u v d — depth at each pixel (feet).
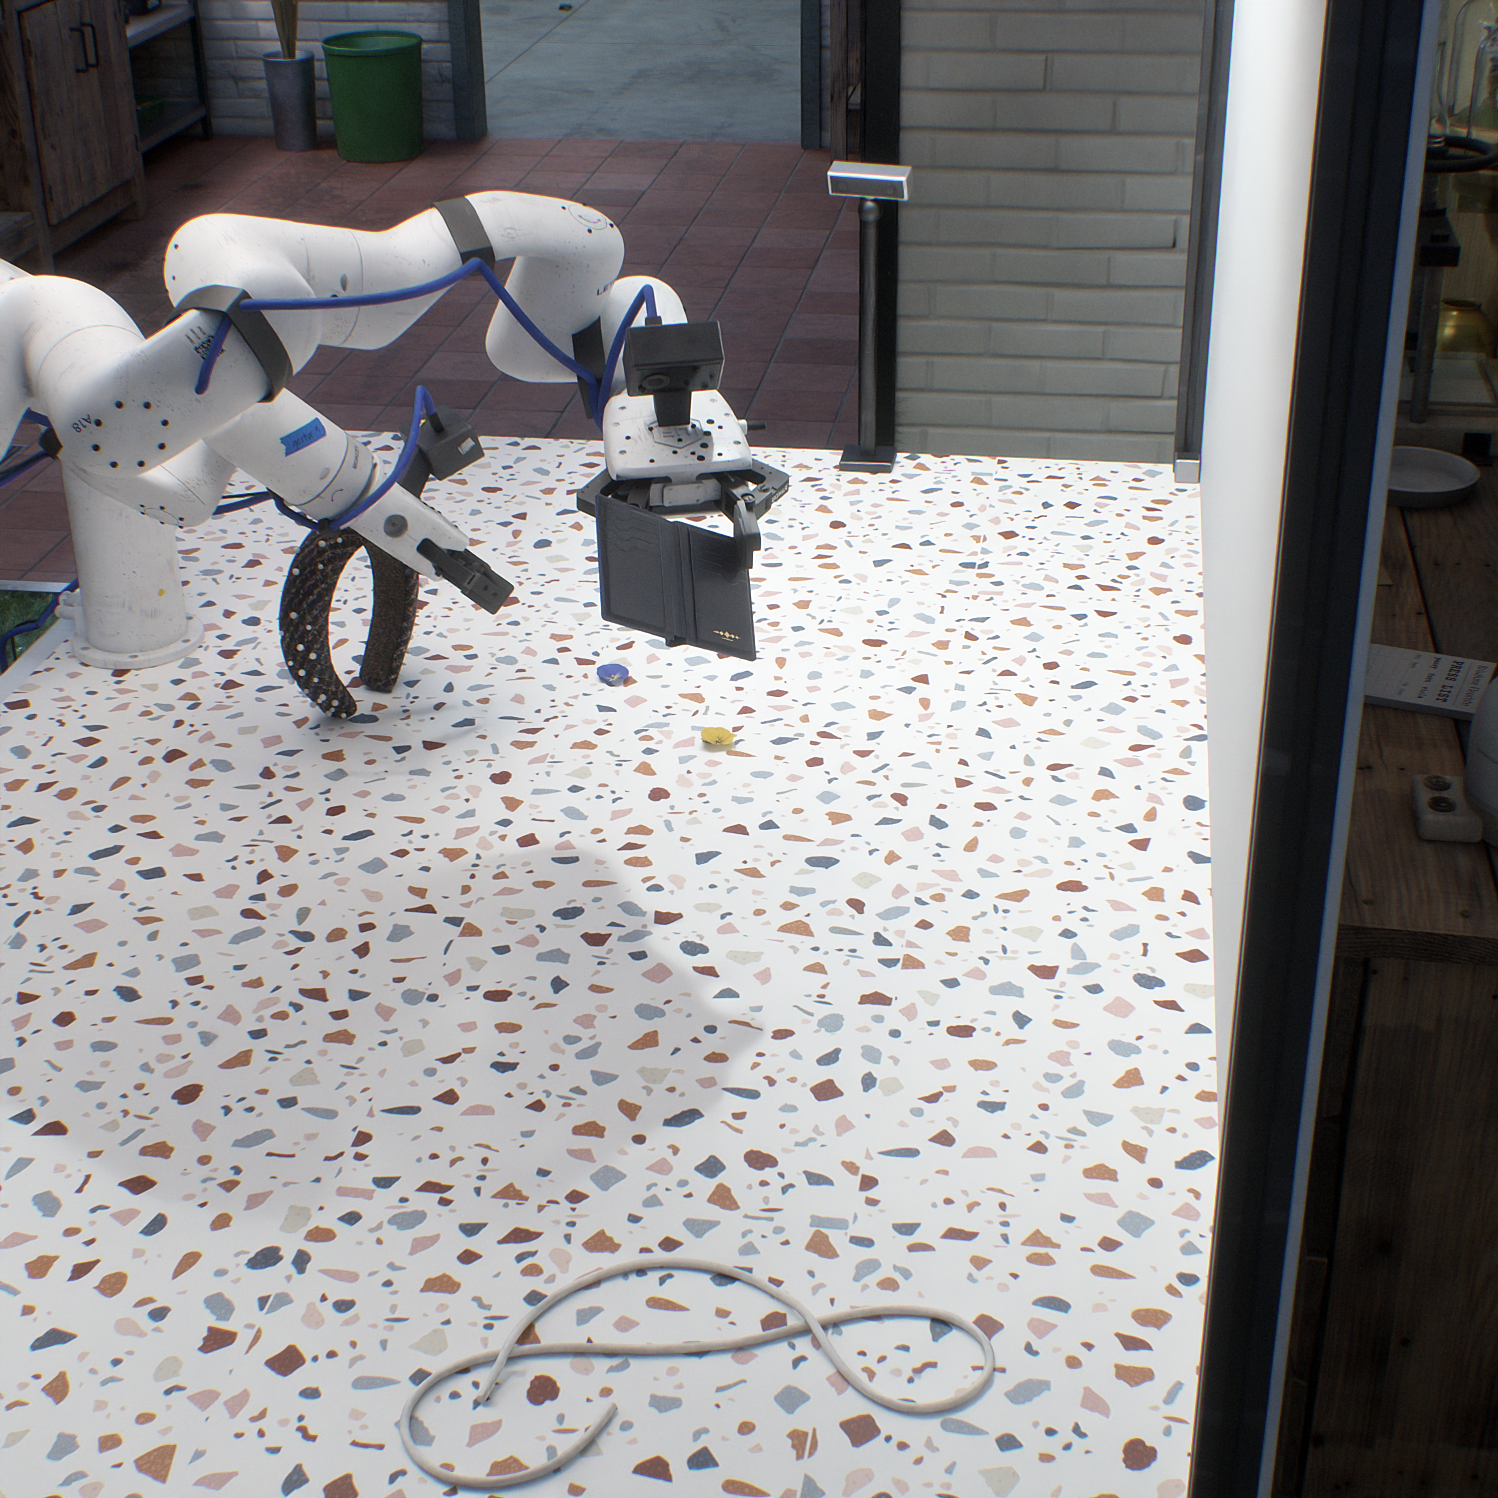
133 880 6.174
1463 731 6.256
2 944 5.897
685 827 6.390
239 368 5.207
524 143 25.514
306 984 5.714
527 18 32.356
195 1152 5.118
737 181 23.850
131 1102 5.287
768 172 24.165
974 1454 4.277
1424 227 8.031
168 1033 5.532
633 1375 4.475
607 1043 5.472
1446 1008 5.494
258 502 6.574
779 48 30.152
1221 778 5.898
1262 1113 3.281
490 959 5.805
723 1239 4.832
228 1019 5.582
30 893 6.121
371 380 18.271
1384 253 2.705
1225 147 8.065
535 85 28.271
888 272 12.985
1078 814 6.425
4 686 7.270
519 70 29.106
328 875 6.184
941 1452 4.282
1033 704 7.037
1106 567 7.969
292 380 18.301
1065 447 13.322
